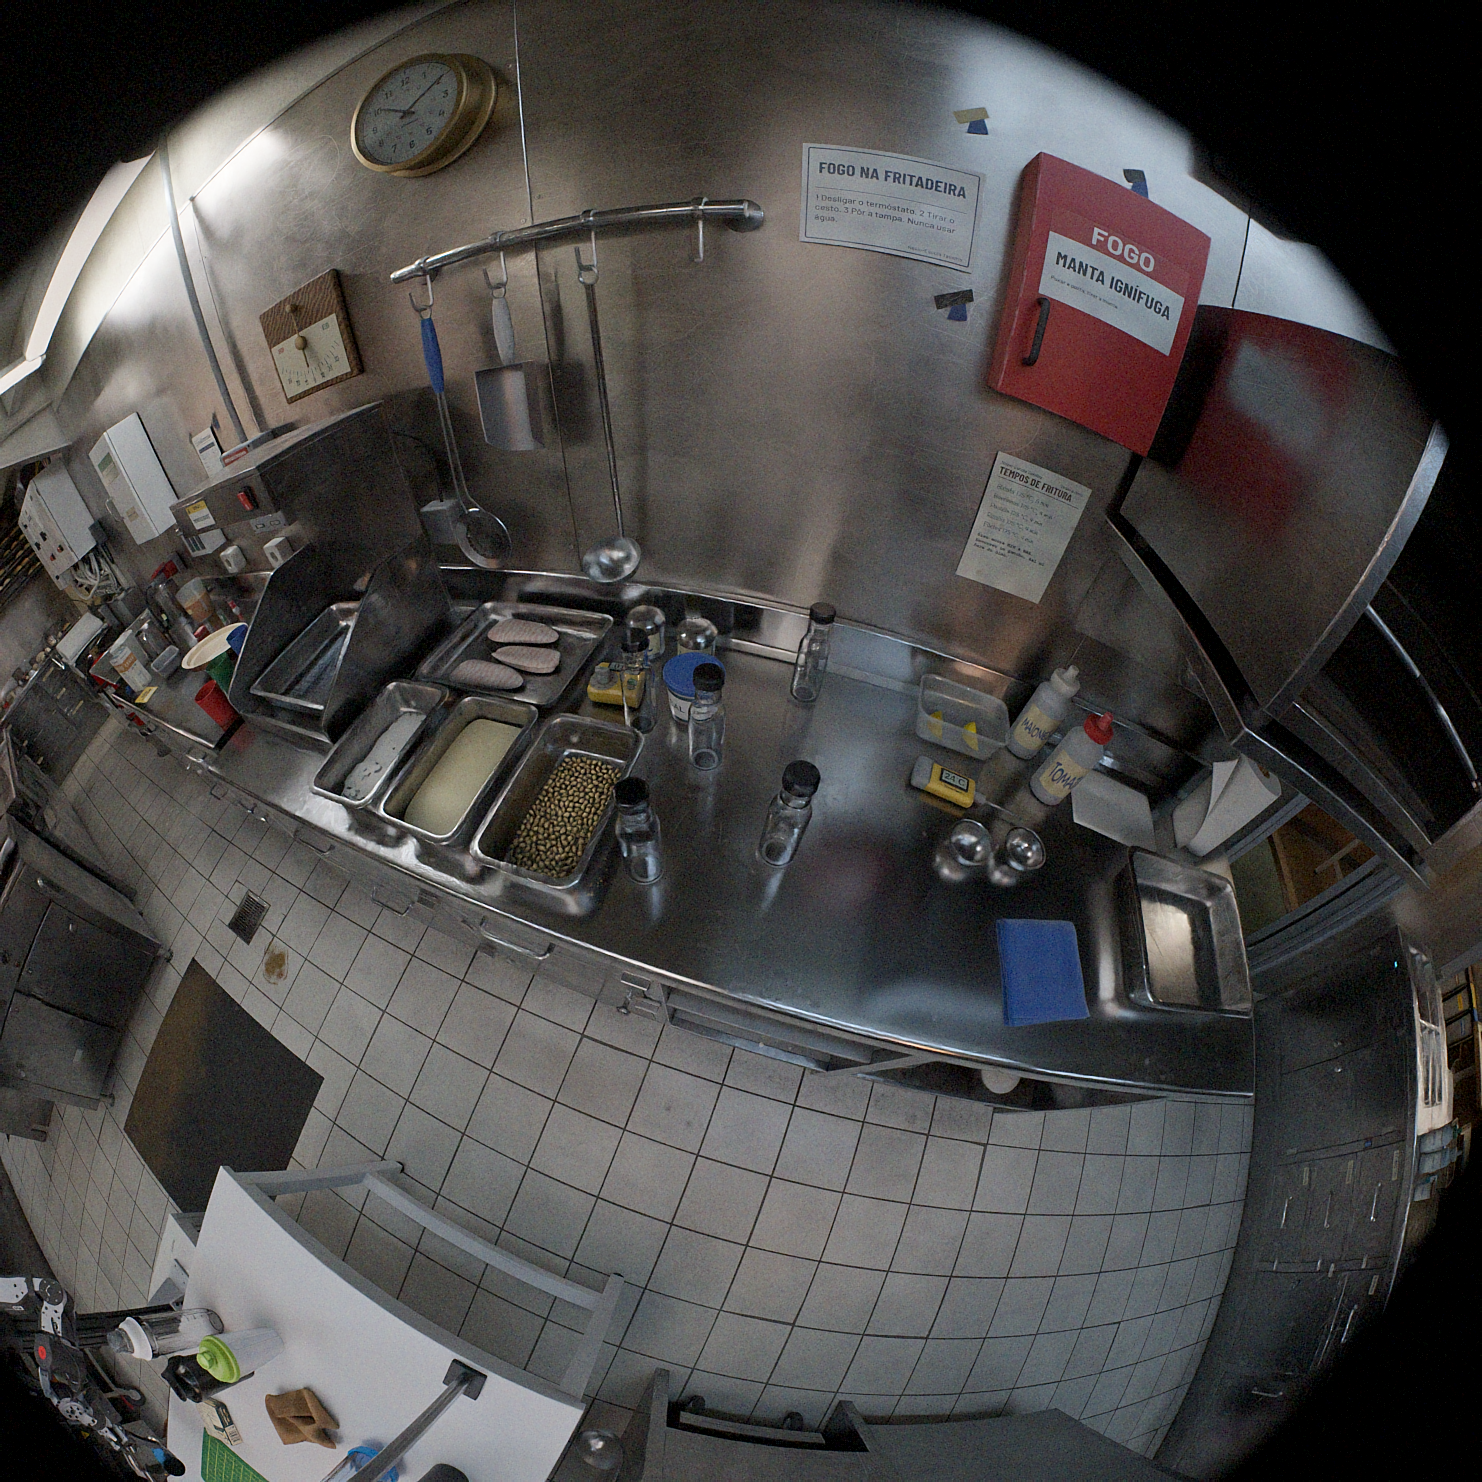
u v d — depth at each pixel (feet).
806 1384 2.415
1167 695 1.882
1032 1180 3.286
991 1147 3.556
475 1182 3.596
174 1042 3.967
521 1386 1.261
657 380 1.704
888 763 2.377
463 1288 2.980
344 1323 1.320
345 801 2.071
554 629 3.028
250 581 3.751
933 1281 2.887
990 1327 2.455
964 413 1.374
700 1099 4.066
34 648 5.409
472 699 2.414
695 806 2.260
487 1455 0.947
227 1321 1.089
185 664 3.061
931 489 1.733
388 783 2.218
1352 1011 1.709
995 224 0.611
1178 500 0.902
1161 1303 1.895
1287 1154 1.856
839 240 0.919
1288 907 4.331
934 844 2.119
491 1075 4.175
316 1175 2.451
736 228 0.982
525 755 2.176
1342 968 2.082
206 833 5.752
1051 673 2.208
